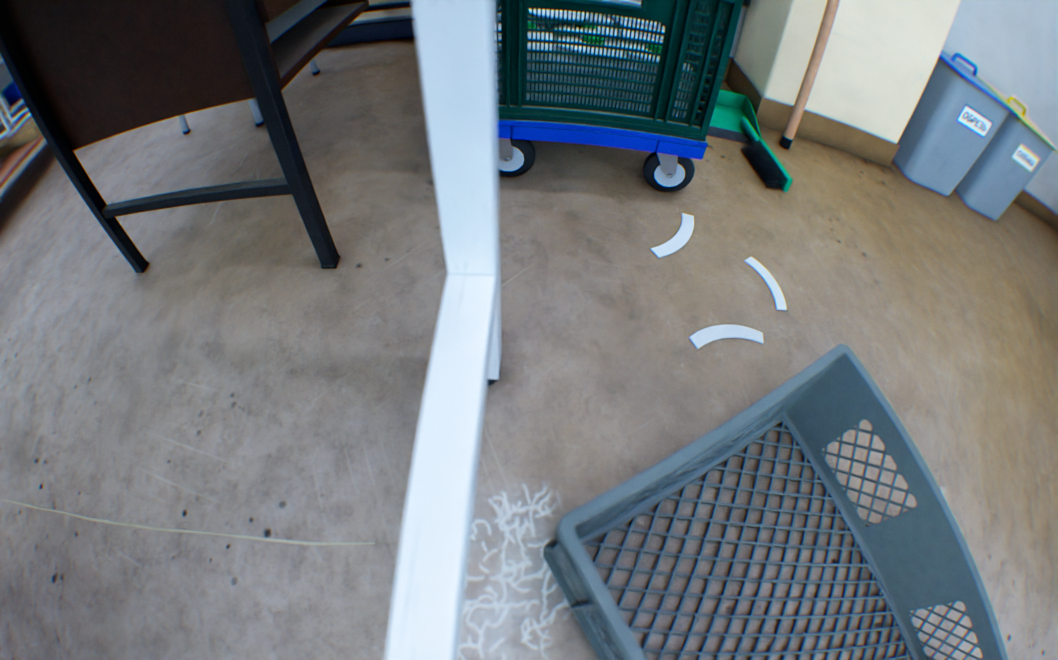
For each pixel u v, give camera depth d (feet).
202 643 1.423
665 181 2.600
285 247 2.505
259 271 2.418
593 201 2.640
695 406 1.960
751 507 1.690
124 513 1.687
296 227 2.590
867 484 1.715
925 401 1.917
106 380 2.067
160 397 2.011
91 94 1.361
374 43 4.194
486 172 1.066
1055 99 1.777
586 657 1.455
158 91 1.445
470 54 0.793
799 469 1.784
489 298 1.349
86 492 1.722
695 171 2.838
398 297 2.285
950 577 1.054
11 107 5.151
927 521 1.174
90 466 1.797
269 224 2.623
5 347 2.234
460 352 1.258
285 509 1.747
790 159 3.023
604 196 2.666
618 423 1.930
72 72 1.216
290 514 1.737
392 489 1.799
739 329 2.156
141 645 1.372
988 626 0.825
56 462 1.792
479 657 1.466
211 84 1.465
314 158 2.974
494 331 1.659
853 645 1.341
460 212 1.187
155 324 2.257
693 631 1.477
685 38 1.671
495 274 1.401
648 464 1.834
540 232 2.501
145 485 1.767
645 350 2.110
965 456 1.719
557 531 1.243
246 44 1.252
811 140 3.230
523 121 2.219
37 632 1.274
